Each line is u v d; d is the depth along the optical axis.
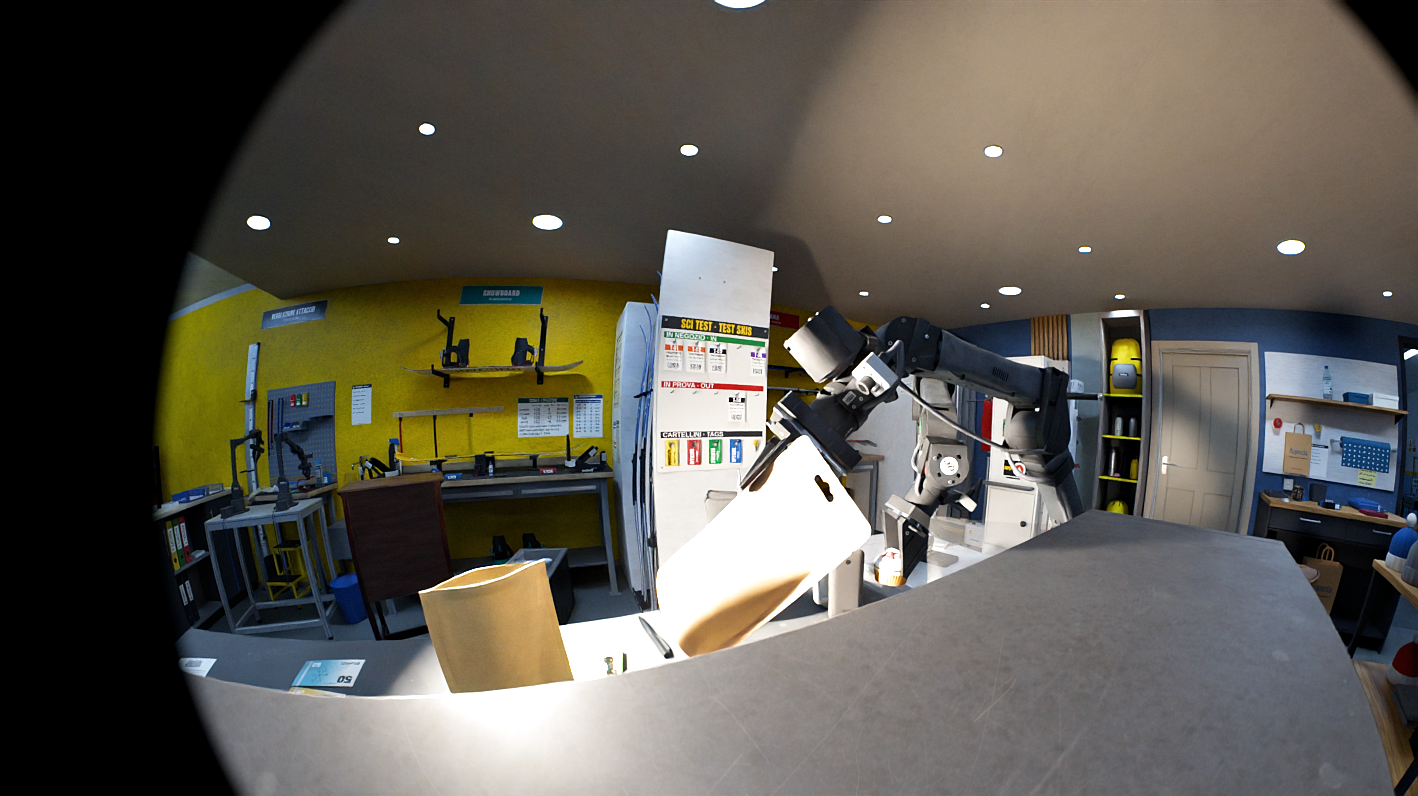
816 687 0.122
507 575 0.233
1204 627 0.131
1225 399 2.164
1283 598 0.133
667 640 0.526
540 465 2.422
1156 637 0.134
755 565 0.309
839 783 0.080
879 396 0.404
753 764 0.084
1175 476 2.568
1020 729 0.096
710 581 0.314
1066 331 3.153
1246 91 0.327
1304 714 0.052
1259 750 0.051
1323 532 1.178
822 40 0.669
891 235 2.067
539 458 2.421
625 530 2.358
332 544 1.051
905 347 0.440
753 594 0.303
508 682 0.223
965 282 2.746
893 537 0.692
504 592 0.228
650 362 2.139
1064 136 0.957
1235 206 0.898
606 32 0.481
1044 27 0.490
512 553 2.145
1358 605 1.015
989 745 0.091
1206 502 2.349
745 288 1.557
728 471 1.621
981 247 2.099
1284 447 1.691
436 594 0.179
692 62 0.705
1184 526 0.323
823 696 0.117
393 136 0.380
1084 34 0.463
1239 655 0.101
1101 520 0.364
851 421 0.419
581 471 2.162
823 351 0.406
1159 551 0.252
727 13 0.528
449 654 0.181
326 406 1.117
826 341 0.404
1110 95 0.666
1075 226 1.612
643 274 2.544
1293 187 0.552
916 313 3.740
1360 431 1.093
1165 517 2.654
